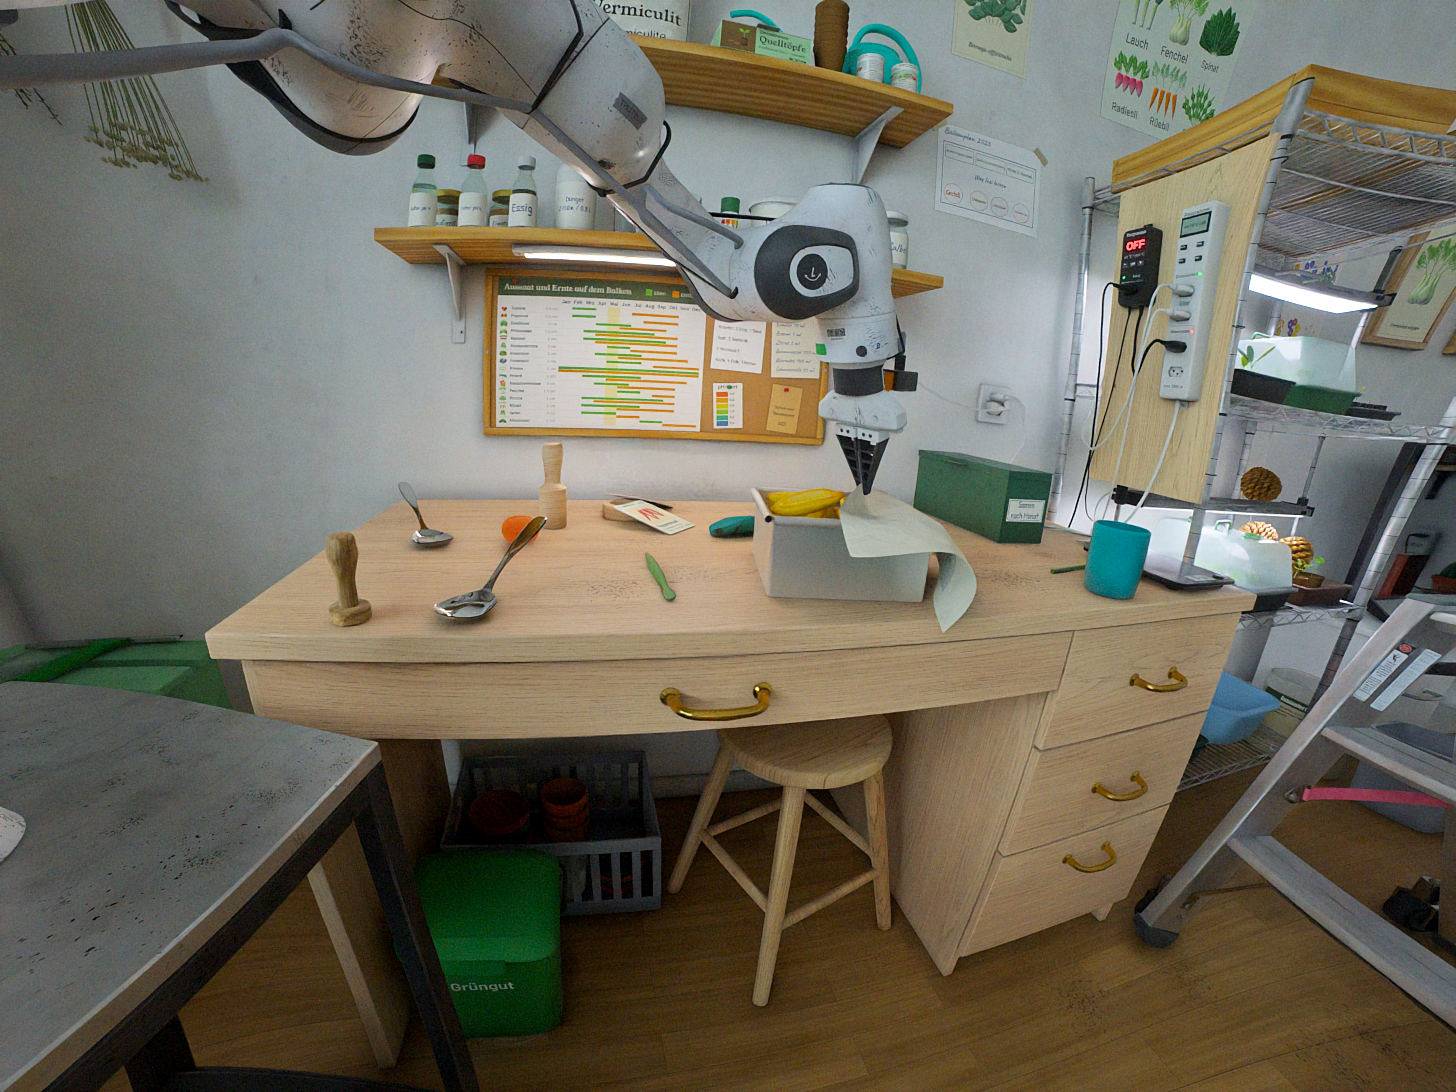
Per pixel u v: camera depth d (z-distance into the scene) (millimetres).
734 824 1081
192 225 819
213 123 788
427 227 767
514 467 1092
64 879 230
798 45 804
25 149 756
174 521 943
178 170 742
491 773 1262
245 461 953
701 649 547
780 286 483
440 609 527
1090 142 1159
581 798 1151
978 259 1184
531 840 1175
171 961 205
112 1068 193
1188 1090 696
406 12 250
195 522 955
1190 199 893
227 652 439
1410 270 1503
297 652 456
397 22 253
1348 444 1701
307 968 782
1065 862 828
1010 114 1099
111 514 909
